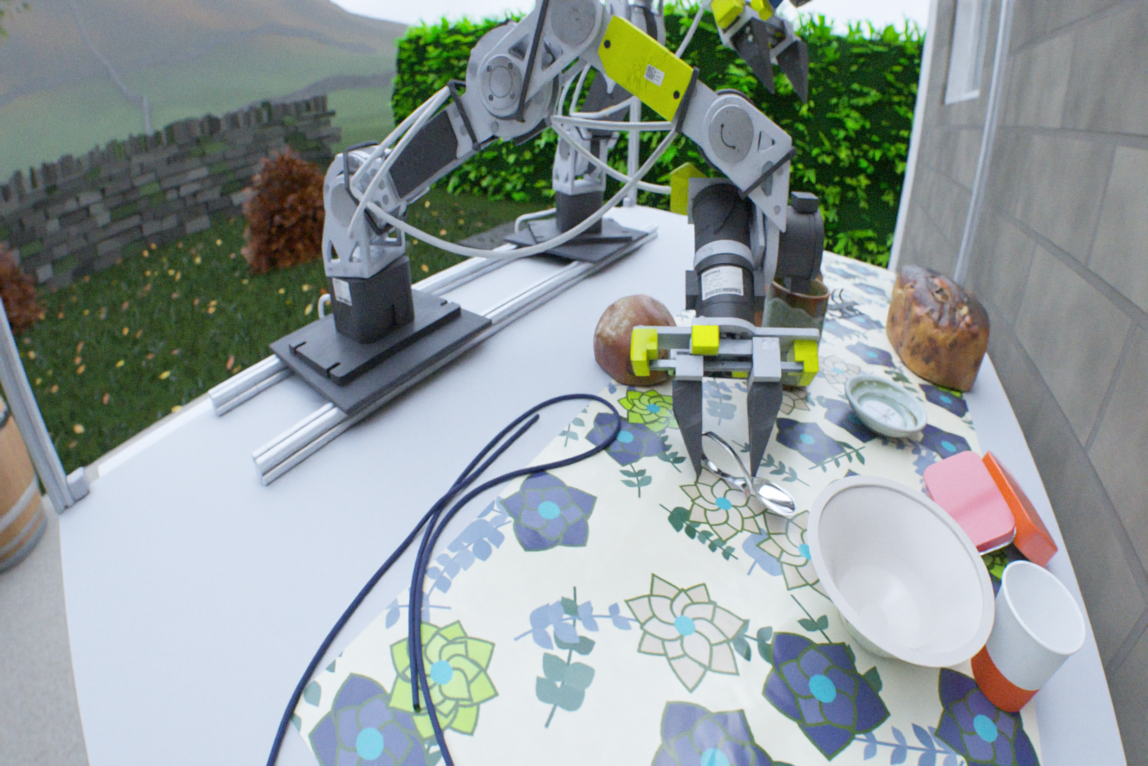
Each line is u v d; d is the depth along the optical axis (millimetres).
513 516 335
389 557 291
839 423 444
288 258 3914
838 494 287
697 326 362
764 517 342
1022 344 541
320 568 282
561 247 771
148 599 232
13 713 596
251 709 198
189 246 4677
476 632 259
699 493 362
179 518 293
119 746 157
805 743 208
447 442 400
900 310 572
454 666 240
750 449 369
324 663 230
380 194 402
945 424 446
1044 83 515
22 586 872
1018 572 220
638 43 328
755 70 421
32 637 770
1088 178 381
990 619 199
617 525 333
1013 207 635
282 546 291
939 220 1241
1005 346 607
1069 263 421
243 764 175
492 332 567
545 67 349
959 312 483
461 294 671
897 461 395
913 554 269
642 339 373
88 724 157
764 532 330
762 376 351
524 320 605
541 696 231
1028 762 174
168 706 184
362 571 285
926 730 203
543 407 450
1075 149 415
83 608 209
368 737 202
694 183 399
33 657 730
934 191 1370
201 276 3729
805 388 496
